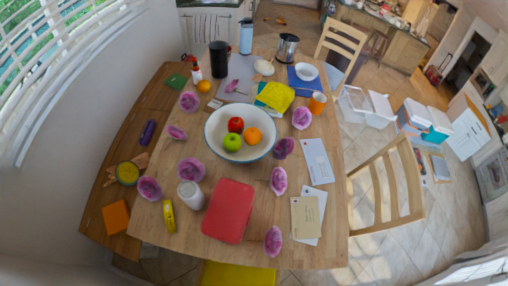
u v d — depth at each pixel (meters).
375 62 2.920
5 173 0.258
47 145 0.523
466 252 0.890
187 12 1.541
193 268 1.075
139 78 1.263
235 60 1.121
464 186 1.507
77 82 0.659
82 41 0.563
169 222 0.564
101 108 0.910
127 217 0.781
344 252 0.553
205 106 0.887
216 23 1.573
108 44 0.723
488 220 1.005
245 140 0.736
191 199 0.498
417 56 2.417
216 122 0.784
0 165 0.234
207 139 0.696
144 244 0.861
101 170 0.944
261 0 4.336
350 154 1.696
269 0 4.409
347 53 1.495
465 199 1.384
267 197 0.665
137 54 1.152
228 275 0.656
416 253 1.100
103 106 0.925
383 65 2.920
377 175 0.797
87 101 0.777
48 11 0.344
